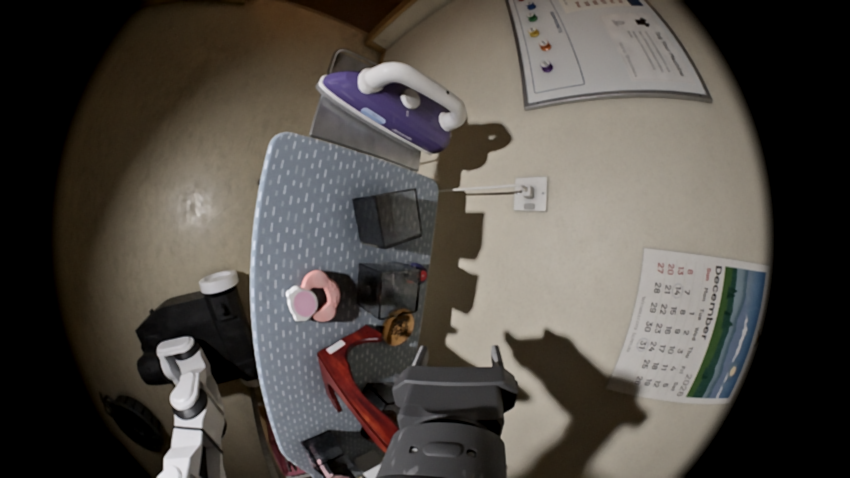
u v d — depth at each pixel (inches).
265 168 10.03
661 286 8.43
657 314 8.30
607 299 12.01
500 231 20.37
